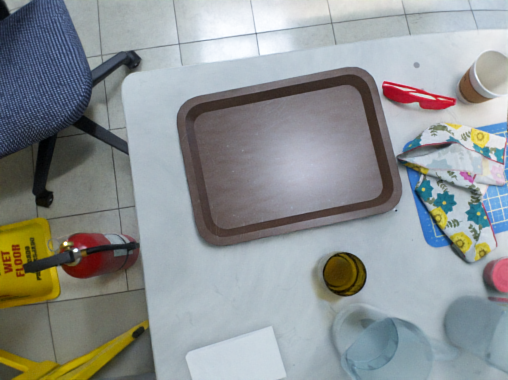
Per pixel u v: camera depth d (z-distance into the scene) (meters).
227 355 0.775
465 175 0.812
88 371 0.920
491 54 0.781
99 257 1.152
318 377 0.795
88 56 1.636
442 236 0.830
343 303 0.813
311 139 0.849
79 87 1.109
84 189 1.571
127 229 1.555
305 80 0.847
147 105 0.855
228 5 1.672
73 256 1.068
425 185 0.823
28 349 1.492
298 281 0.817
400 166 0.849
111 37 1.647
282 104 0.858
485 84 0.857
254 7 1.673
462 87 0.832
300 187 0.837
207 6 1.670
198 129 0.848
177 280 0.813
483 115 0.866
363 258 0.825
